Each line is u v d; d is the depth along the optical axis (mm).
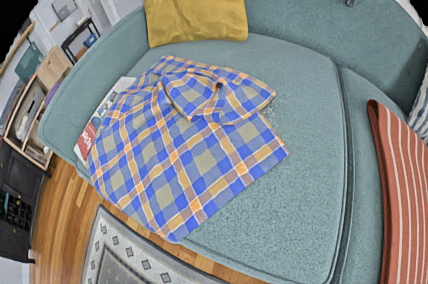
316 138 279
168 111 321
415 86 181
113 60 376
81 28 1164
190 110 285
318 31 337
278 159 258
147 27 389
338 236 237
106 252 687
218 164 266
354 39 275
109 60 360
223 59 372
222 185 258
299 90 317
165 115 319
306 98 310
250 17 398
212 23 345
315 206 242
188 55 400
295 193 249
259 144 269
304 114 299
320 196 247
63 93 249
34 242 784
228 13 314
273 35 428
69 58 1388
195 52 401
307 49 384
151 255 665
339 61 377
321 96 311
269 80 326
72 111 304
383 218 217
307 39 382
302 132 285
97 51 297
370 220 224
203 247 260
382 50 220
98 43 289
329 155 268
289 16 342
